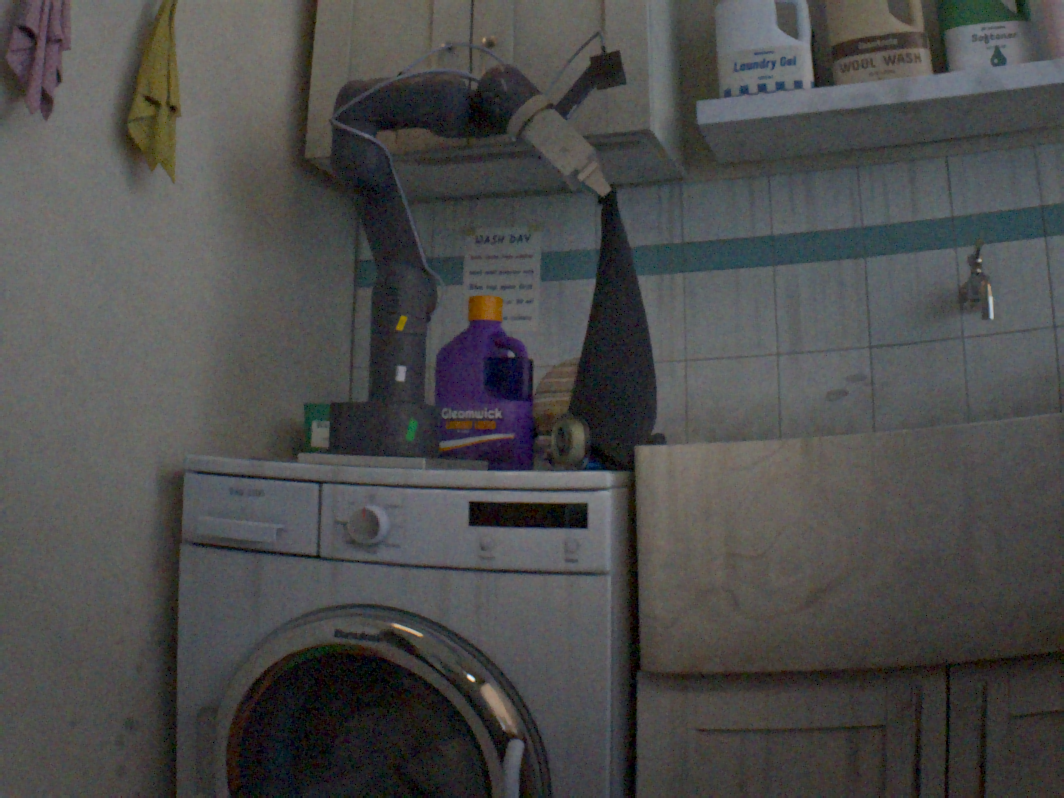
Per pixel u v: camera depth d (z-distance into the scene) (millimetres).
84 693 1149
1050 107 1679
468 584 1219
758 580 1145
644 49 1748
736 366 1794
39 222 1266
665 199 1950
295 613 1262
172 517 1409
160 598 1341
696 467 1218
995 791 982
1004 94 1617
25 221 1241
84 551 1221
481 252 2015
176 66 1527
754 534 1167
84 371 1297
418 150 1804
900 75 1737
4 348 1166
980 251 1632
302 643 1197
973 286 1624
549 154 1565
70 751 1094
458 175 1937
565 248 1970
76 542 1211
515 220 2021
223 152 1699
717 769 1097
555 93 1774
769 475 1189
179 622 1297
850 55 1785
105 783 1133
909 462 1145
